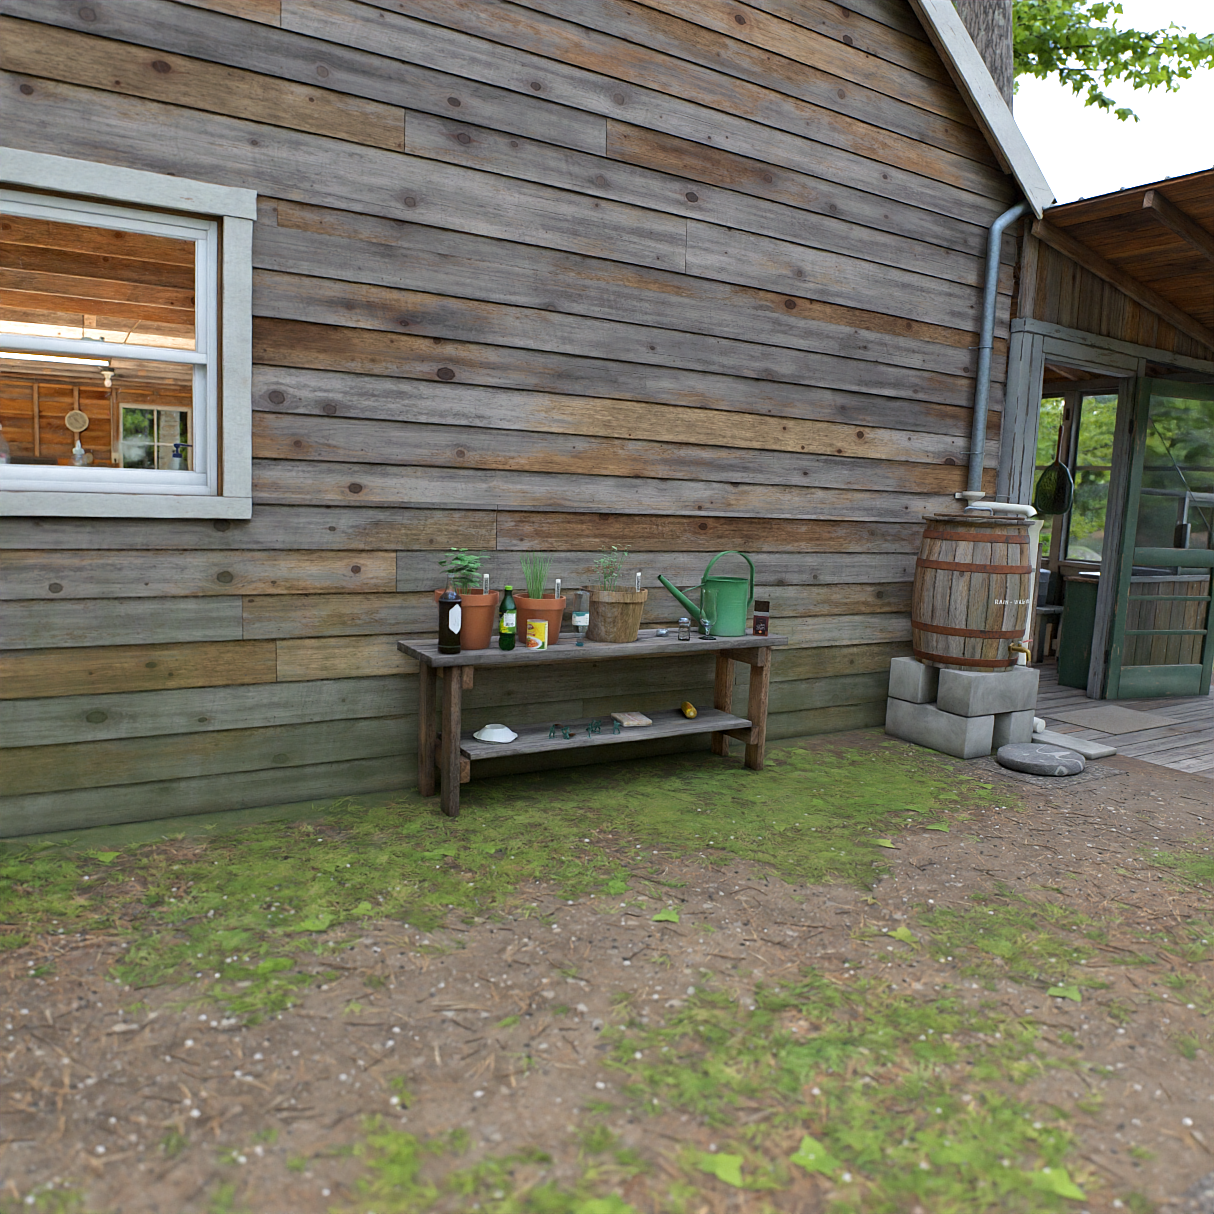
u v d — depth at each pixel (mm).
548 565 3764
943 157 4600
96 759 3002
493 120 3392
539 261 3567
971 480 4913
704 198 3909
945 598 4349
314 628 3311
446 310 3404
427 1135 1647
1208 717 5409
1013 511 4764
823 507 4488
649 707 4117
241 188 2969
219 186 2935
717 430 4103
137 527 2975
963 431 4933
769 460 4280
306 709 3337
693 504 4090
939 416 4826
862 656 4767
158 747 3097
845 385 4453
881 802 3623
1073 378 7143
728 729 4078
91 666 2960
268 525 3185
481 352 3498
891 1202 1525
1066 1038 2022
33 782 2913
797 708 4574
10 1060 1783
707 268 3961
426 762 3455
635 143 3707
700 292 3964
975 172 4730
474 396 3506
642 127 3717
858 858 3037
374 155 3198
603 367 3773
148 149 2840
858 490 4599
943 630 4372
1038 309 5035
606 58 3590
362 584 3380
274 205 3055
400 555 3444
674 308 3904
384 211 3236
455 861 2879
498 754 3336
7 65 2618
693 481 4079
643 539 3980
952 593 4325
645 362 3864
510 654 3285
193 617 3100
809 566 4494
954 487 4955
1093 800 3748
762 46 3951
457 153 3341
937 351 4753
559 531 3769
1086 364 5269
